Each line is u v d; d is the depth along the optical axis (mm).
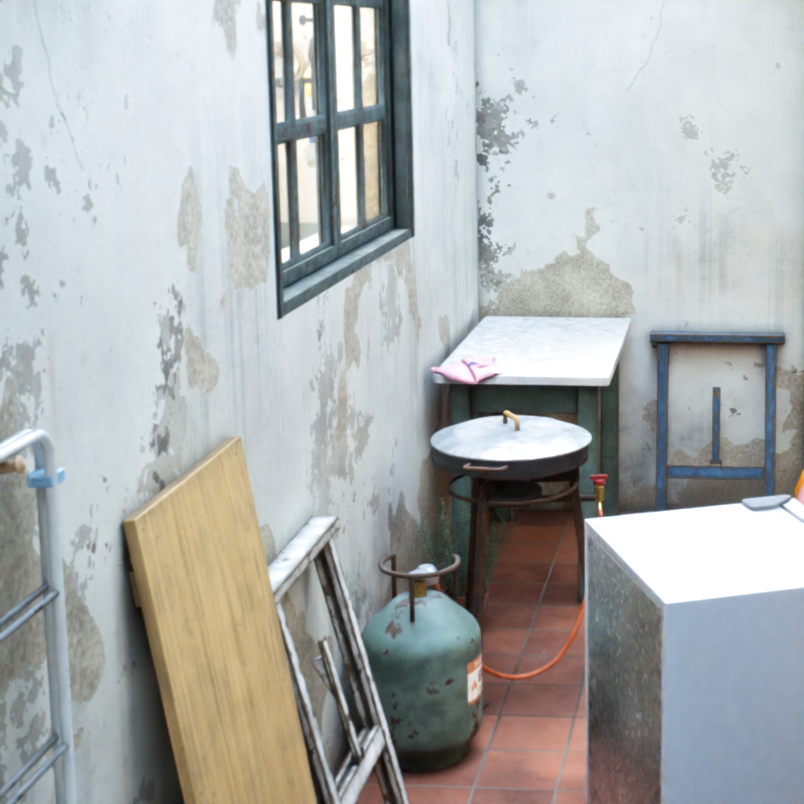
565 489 5872
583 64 5602
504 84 5632
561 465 4122
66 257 2229
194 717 2544
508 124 5655
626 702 2824
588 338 5320
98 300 2342
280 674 2964
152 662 2579
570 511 5864
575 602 4925
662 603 2599
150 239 2545
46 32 2156
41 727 2170
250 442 3081
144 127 2513
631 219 5685
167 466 2634
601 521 3015
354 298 3900
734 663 2642
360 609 4007
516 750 3908
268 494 3205
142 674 2536
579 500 4318
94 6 2314
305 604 3492
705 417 5791
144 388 2527
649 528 2973
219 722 2642
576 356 5021
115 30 2393
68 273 2236
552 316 5764
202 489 2719
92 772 2344
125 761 2471
